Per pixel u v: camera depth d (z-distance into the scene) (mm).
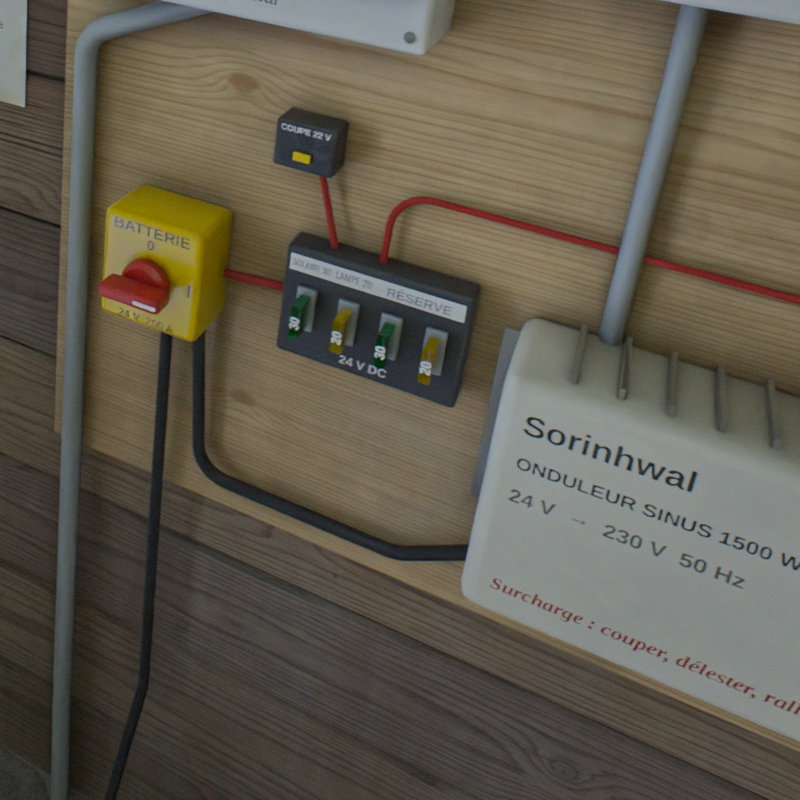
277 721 954
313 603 893
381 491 802
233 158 779
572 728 805
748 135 608
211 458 874
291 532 857
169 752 1042
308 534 849
